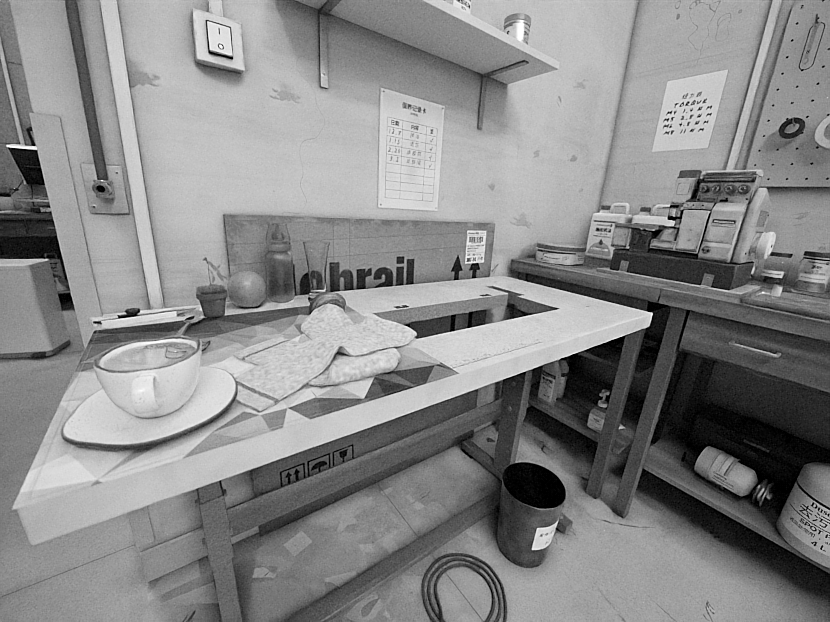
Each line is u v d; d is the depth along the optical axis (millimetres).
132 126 646
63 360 2022
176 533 920
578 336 727
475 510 1116
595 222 1604
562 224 1600
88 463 305
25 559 927
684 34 1379
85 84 585
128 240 700
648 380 1665
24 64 557
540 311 987
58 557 940
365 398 440
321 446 1096
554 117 1368
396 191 1033
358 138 926
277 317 719
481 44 906
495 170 1256
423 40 905
